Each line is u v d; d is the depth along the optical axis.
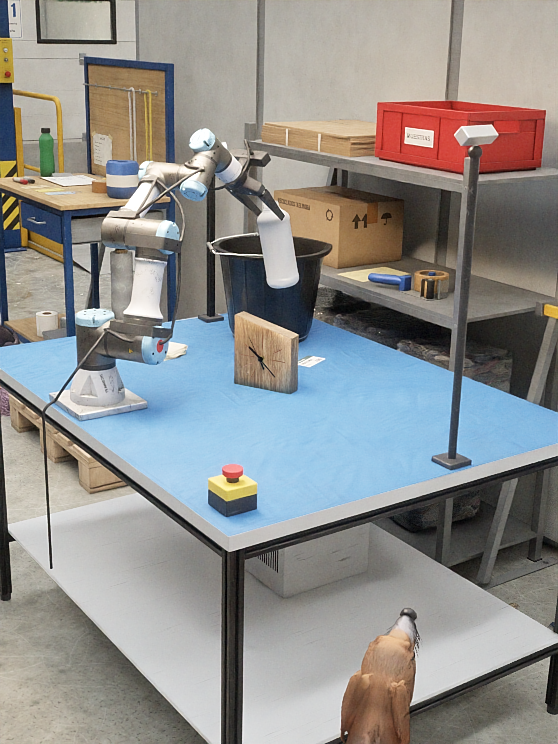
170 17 4.947
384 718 1.771
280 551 2.693
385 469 2.185
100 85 4.942
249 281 2.926
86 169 8.858
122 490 3.872
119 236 2.403
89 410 2.429
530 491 3.484
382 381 2.728
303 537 2.001
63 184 4.898
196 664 2.433
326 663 2.448
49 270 7.252
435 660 2.470
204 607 2.672
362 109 3.892
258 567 2.799
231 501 1.950
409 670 1.812
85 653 2.868
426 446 2.310
